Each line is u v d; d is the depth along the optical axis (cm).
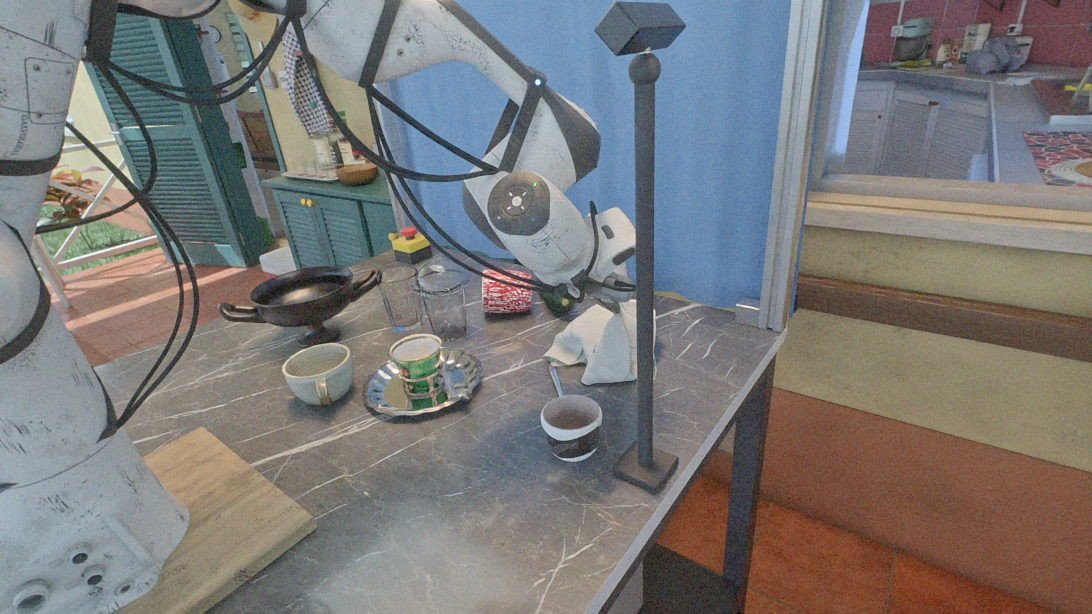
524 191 54.4
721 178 90.9
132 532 52.9
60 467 48.5
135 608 51.4
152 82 49.0
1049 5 344.7
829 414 144.0
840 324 133.1
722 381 79.7
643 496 61.1
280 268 298.8
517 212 54.2
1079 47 323.7
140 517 54.2
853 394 138.3
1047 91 238.4
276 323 93.0
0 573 47.0
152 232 508.8
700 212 95.5
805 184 82.0
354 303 116.3
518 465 67.3
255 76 49.0
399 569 55.1
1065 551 123.6
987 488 128.0
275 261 300.3
